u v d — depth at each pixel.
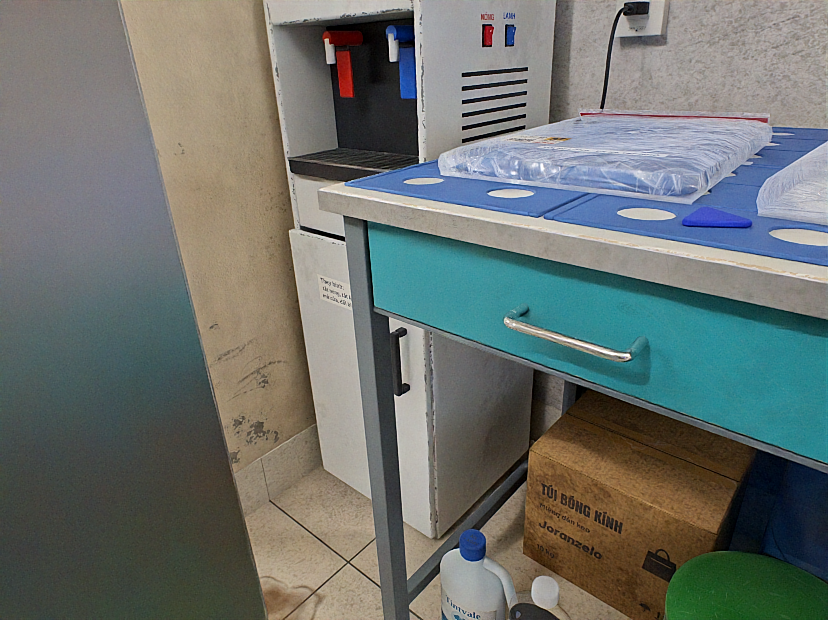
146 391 0.138
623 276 0.394
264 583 1.016
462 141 0.807
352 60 0.932
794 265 0.318
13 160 0.098
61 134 0.109
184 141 0.865
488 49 0.799
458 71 0.761
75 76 0.113
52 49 0.107
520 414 1.217
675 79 0.873
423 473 0.997
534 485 0.961
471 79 0.787
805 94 0.773
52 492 0.108
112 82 0.124
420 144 0.752
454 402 0.985
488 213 0.446
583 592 0.973
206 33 0.848
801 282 0.305
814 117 0.775
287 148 0.951
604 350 0.386
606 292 0.408
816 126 0.777
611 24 0.907
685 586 0.629
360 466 1.138
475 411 1.054
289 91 0.924
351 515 1.158
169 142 0.848
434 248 0.507
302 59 0.927
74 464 0.114
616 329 0.413
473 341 0.520
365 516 1.154
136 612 0.135
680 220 0.397
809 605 0.585
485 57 0.798
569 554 0.964
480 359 1.016
